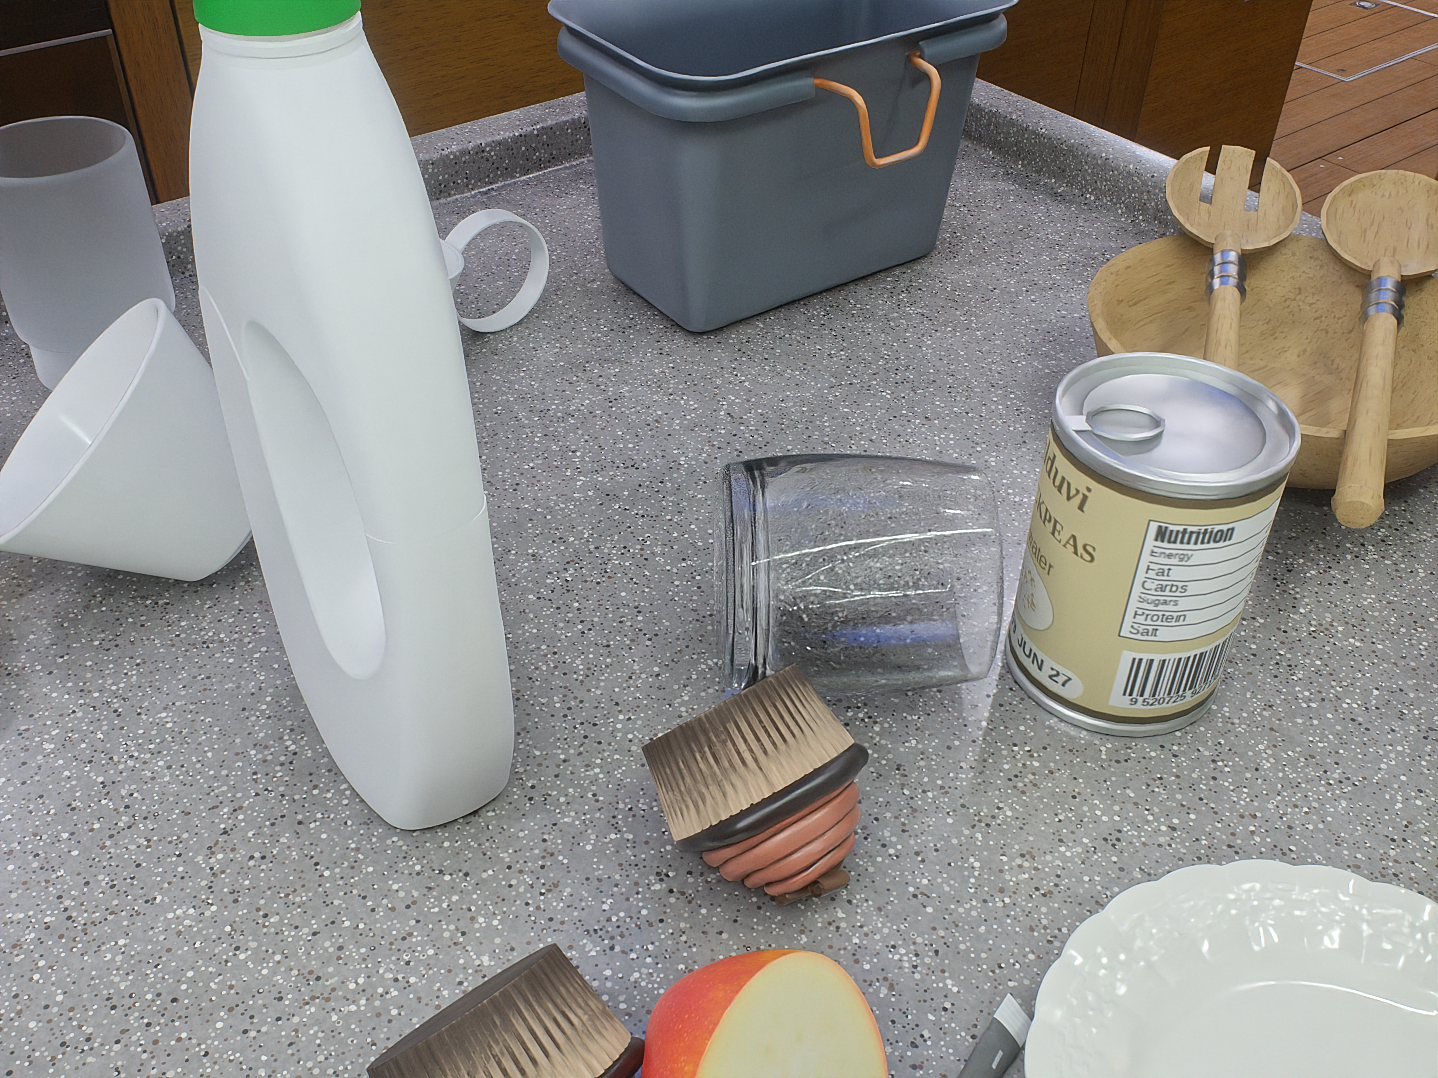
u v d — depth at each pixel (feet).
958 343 2.266
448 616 1.216
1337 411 2.093
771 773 1.299
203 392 1.639
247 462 1.362
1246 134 9.857
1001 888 1.426
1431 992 1.302
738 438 2.047
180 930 1.375
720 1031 1.044
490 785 1.443
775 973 1.093
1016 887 1.427
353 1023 1.298
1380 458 1.659
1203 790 1.532
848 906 1.406
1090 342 2.273
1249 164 2.293
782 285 2.300
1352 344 2.163
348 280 1.067
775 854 1.315
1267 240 2.148
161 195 5.098
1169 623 1.484
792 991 1.107
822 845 1.324
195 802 1.501
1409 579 1.816
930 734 1.591
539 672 1.662
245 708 1.610
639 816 1.493
